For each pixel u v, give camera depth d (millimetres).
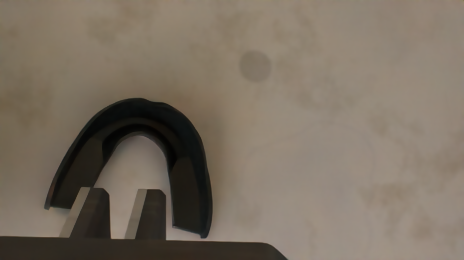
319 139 366
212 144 355
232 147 357
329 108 371
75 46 351
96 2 358
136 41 358
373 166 369
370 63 380
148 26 360
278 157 360
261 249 220
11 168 334
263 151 359
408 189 371
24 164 336
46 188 335
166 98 355
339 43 379
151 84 355
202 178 341
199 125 356
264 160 359
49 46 349
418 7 392
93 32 354
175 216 342
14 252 215
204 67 362
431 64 387
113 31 356
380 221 364
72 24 353
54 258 213
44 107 343
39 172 336
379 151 371
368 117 374
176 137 350
